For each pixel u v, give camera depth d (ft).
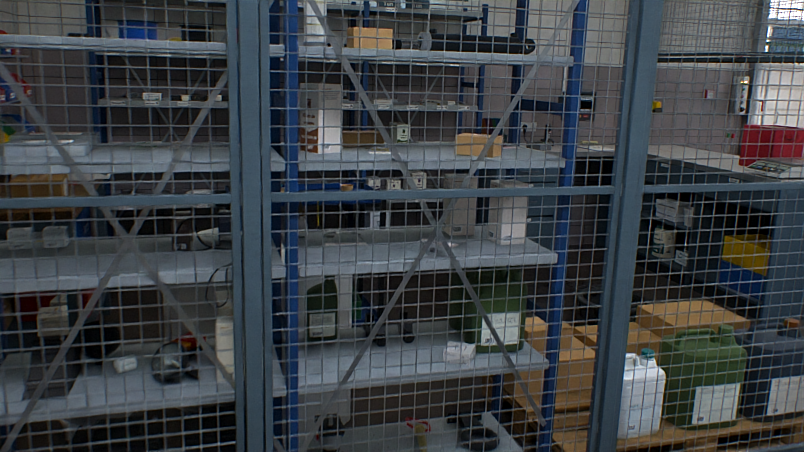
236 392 6.779
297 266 6.842
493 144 7.010
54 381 6.300
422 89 18.478
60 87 16.051
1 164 5.803
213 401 6.903
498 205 7.185
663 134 20.870
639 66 7.205
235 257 6.491
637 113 7.318
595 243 20.571
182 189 17.300
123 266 6.696
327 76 17.704
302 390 7.145
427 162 6.995
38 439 9.354
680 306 11.370
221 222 7.679
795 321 9.669
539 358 7.977
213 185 17.491
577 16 7.118
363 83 16.482
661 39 20.163
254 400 6.805
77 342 7.171
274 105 7.723
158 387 6.983
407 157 6.799
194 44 6.146
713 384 9.038
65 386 6.353
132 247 6.360
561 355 10.211
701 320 10.750
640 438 8.928
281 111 17.569
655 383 8.820
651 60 7.276
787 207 14.150
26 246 7.202
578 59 7.210
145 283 6.471
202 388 6.990
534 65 7.092
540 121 19.643
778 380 9.305
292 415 7.167
